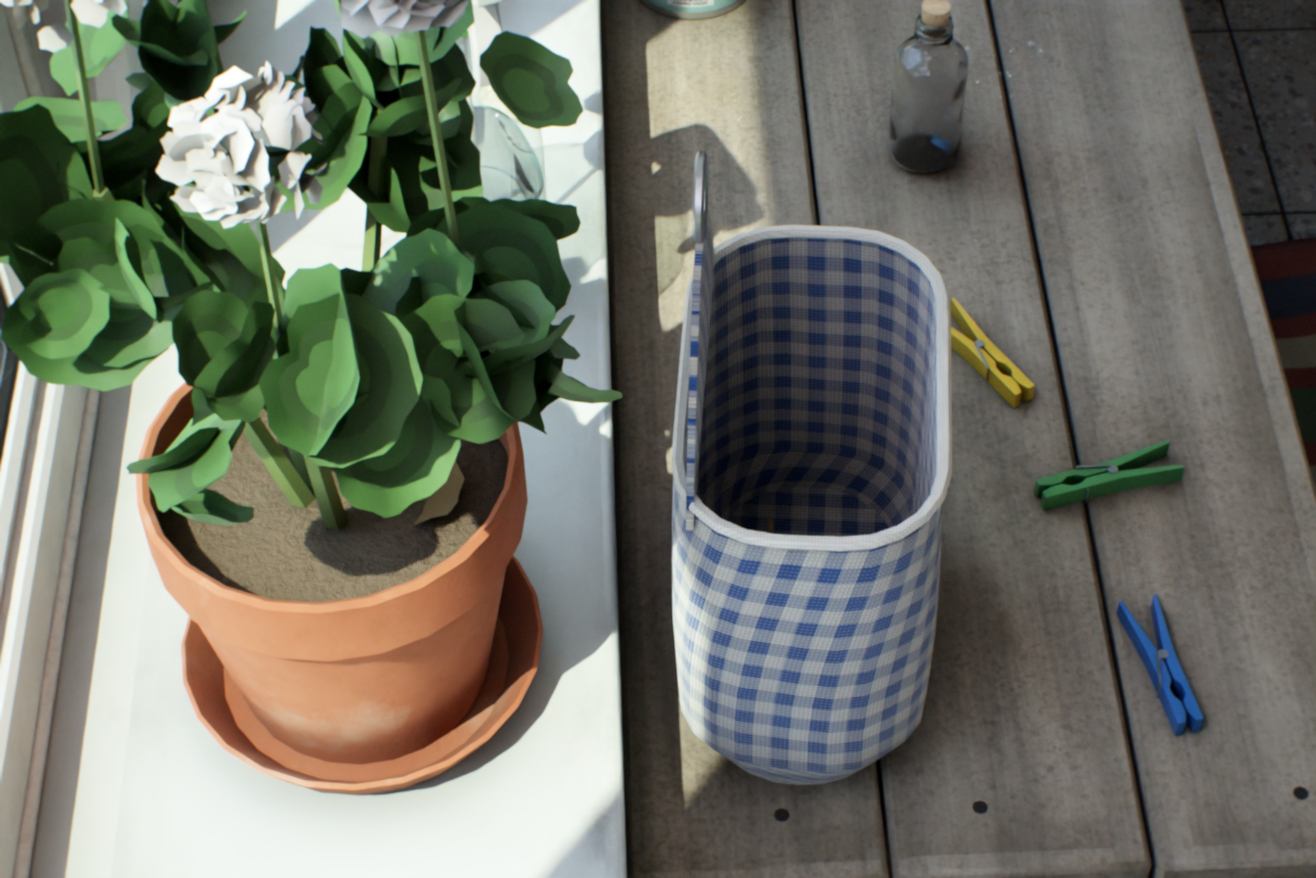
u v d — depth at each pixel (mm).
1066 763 1090
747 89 1382
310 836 995
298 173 738
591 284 1194
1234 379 1236
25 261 804
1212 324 1260
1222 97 2675
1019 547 1169
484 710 1028
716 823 1073
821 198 1327
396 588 901
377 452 787
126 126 1106
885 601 978
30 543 1034
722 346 1104
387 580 933
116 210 813
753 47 1406
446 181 824
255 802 1006
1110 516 1180
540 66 909
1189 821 1069
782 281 1083
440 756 1013
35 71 1042
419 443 816
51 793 1010
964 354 1245
